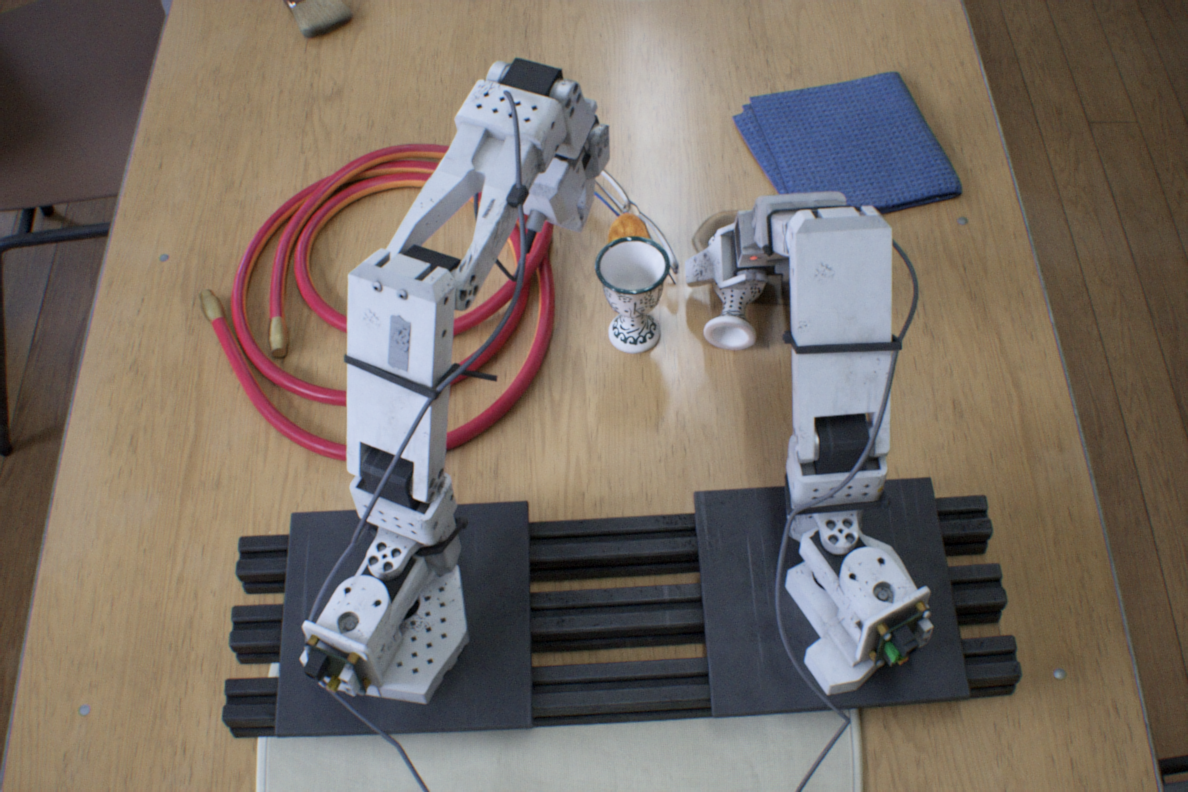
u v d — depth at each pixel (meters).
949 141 1.169
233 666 0.919
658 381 1.039
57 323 2.020
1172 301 1.980
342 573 0.915
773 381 1.036
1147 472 1.819
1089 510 0.966
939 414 1.015
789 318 1.068
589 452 1.006
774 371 1.041
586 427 1.018
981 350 1.046
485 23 1.270
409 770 0.874
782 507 0.933
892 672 0.864
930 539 0.916
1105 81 2.242
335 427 1.025
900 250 0.830
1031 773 0.860
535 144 0.782
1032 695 0.890
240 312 1.073
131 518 0.986
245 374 1.039
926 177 1.133
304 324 1.080
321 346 1.067
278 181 1.167
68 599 0.950
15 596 1.765
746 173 1.154
